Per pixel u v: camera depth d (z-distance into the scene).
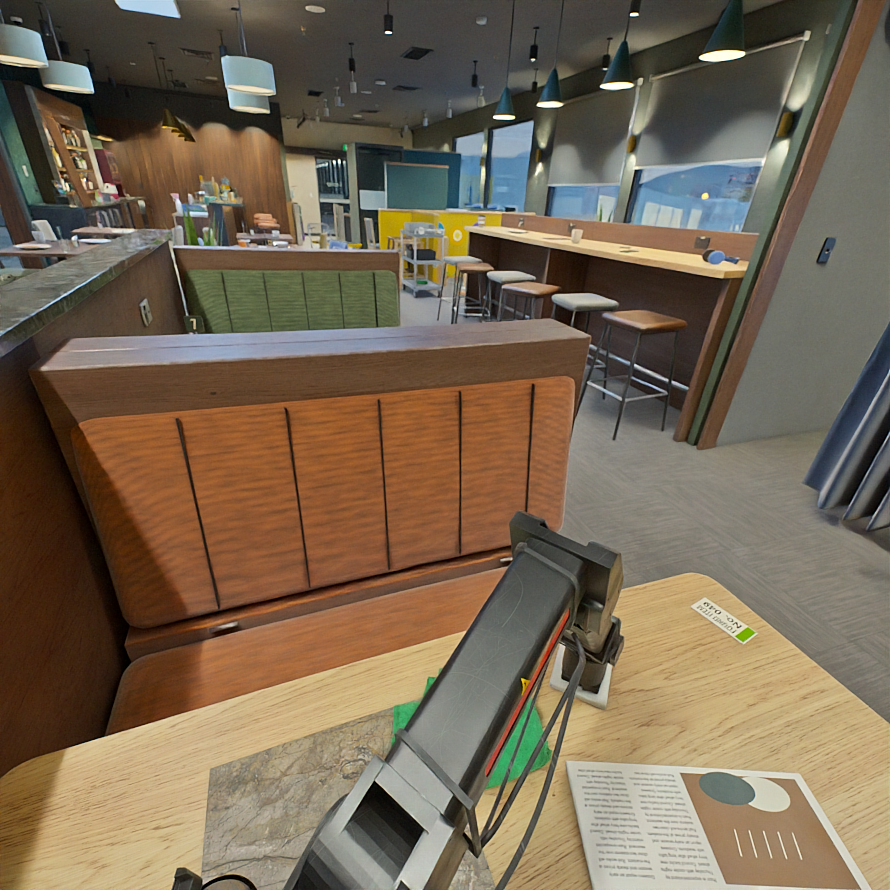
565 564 0.357
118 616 1.117
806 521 2.373
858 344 3.042
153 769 0.591
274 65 7.873
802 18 4.590
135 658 1.084
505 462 1.229
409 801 0.264
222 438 0.973
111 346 0.955
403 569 1.288
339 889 0.245
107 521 0.959
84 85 5.224
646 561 2.057
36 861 0.513
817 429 3.325
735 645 0.786
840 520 2.393
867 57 2.148
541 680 0.592
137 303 1.662
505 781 0.452
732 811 0.571
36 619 0.791
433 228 6.801
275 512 1.058
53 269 1.272
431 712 0.298
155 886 0.498
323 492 1.082
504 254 5.783
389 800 0.281
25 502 0.804
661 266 2.961
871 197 2.523
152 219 11.555
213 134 11.302
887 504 2.137
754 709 0.691
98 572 1.041
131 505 0.959
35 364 0.846
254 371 0.949
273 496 1.044
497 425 1.186
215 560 1.051
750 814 0.569
